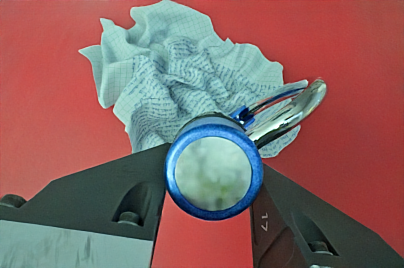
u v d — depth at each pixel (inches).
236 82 8.34
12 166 7.89
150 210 2.50
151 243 2.01
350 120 8.42
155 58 8.34
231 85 8.95
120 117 7.73
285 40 9.78
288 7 10.47
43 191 2.43
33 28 10.12
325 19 10.19
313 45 9.67
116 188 2.75
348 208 7.31
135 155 3.68
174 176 2.67
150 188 2.89
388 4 10.47
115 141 8.19
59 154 8.03
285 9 10.43
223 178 2.67
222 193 2.68
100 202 2.45
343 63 9.33
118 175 3.02
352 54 9.49
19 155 8.03
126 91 7.74
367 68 9.23
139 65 7.78
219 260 6.81
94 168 3.06
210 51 9.17
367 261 2.45
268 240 3.14
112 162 3.31
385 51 9.53
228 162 2.64
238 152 2.63
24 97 8.87
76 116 8.56
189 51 9.01
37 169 7.84
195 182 2.68
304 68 9.26
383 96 8.77
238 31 9.98
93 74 8.49
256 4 10.55
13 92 8.95
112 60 7.95
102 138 8.23
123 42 8.03
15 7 10.57
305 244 2.49
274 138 2.65
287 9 10.43
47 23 10.22
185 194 2.70
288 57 9.46
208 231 7.10
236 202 2.69
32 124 8.45
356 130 8.27
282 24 10.11
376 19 10.16
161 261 6.81
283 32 9.94
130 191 2.78
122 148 8.09
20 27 10.14
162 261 6.81
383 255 2.60
